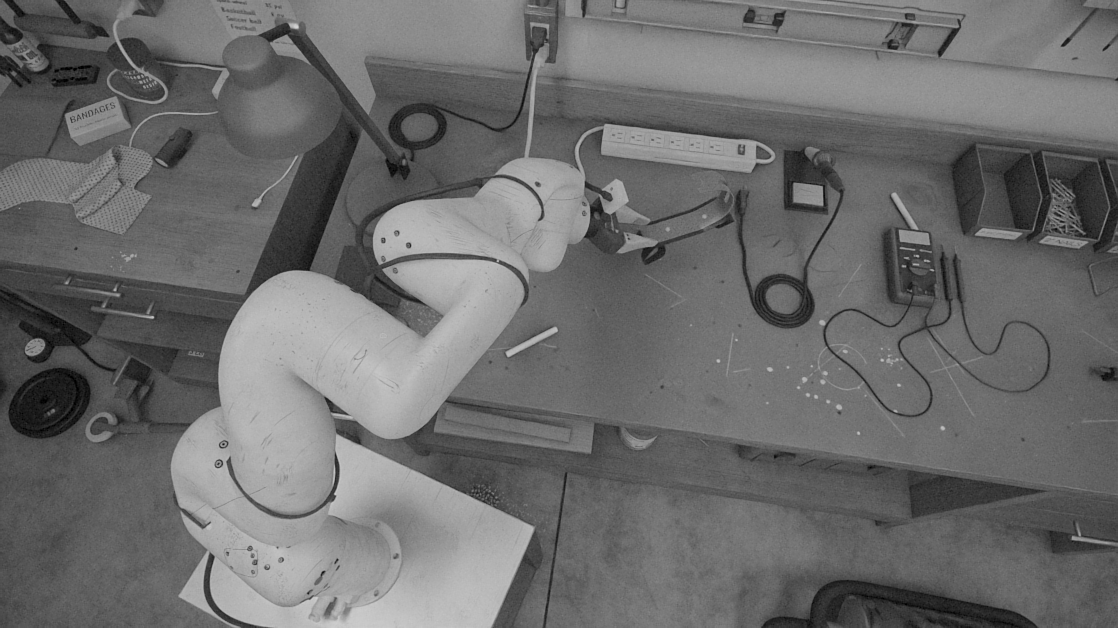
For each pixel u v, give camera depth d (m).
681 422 0.975
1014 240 1.127
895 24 0.969
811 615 1.484
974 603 1.537
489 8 1.077
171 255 1.101
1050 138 1.123
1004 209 1.159
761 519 1.772
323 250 1.108
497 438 1.648
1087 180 1.136
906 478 1.630
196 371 1.859
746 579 1.702
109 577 1.689
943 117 1.144
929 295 1.041
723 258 1.109
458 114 1.246
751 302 1.070
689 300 1.071
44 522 1.750
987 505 1.327
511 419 1.651
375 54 1.215
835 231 1.137
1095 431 0.975
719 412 0.983
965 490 1.389
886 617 1.441
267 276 1.152
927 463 0.951
